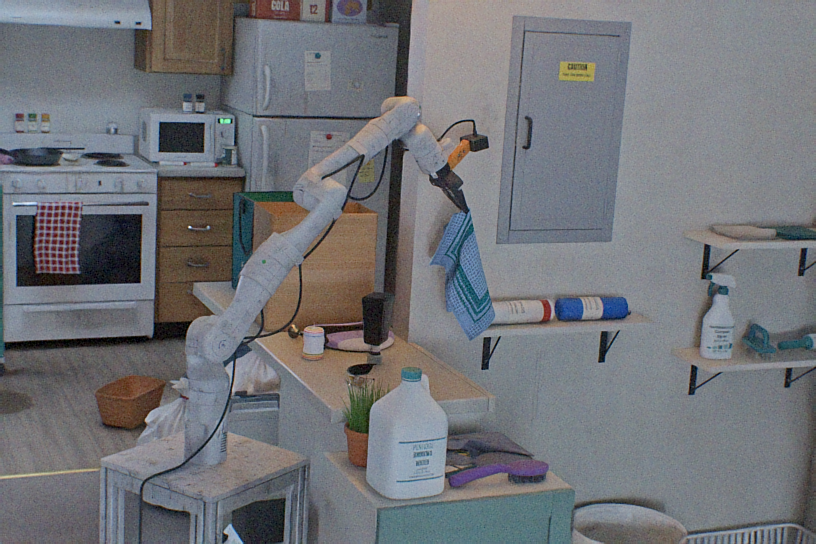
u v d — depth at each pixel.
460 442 3.010
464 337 3.661
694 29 3.739
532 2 3.523
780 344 3.953
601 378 3.870
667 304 3.906
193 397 2.986
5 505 4.653
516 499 2.803
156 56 6.809
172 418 4.686
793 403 4.178
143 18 6.638
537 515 2.833
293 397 4.181
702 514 4.130
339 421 3.006
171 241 6.764
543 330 3.603
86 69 7.014
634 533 3.906
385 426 2.721
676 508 4.084
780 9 3.839
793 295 4.085
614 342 3.861
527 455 3.037
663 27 3.698
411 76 3.526
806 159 3.992
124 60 7.081
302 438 4.109
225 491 2.857
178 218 6.752
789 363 3.877
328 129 6.821
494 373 3.724
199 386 2.971
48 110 6.982
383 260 7.102
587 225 3.729
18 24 6.832
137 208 6.611
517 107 3.568
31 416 5.601
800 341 3.989
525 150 3.599
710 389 4.036
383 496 2.754
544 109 3.595
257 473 2.972
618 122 3.702
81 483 4.897
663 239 3.851
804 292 4.099
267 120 6.683
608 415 3.908
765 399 4.130
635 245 3.817
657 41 3.700
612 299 3.730
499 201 3.609
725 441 4.103
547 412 3.822
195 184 6.749
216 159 6.922
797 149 3.971
